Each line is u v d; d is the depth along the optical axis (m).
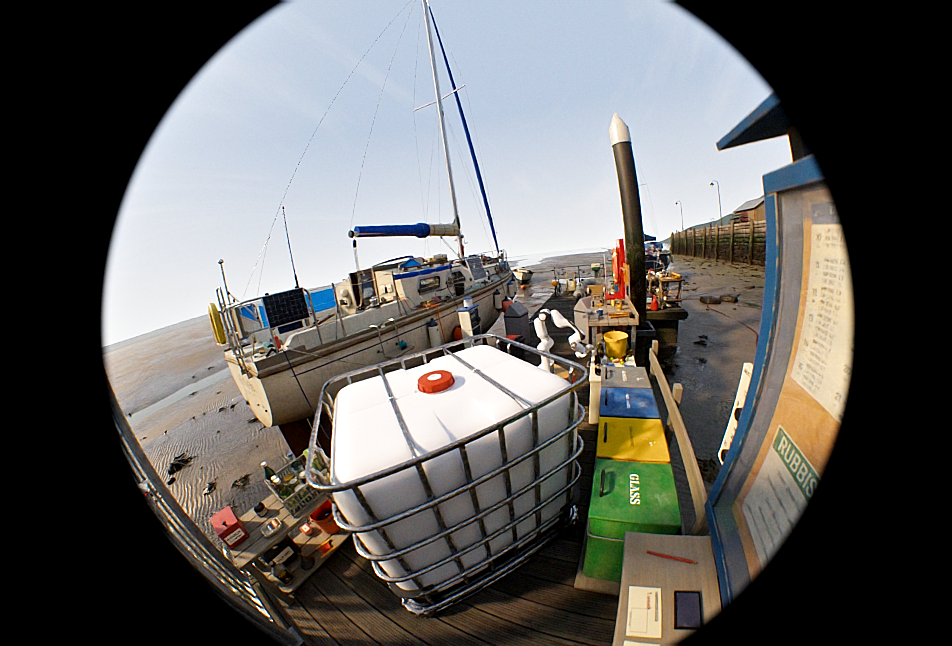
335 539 1.310
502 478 0.954
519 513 1.060
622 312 3.039
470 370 1.407
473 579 1.042
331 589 1.006
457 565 0.917
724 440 0.486
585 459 1.926
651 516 0.731
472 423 0.957
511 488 0.993
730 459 0.371
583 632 0.713
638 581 0.414
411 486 0.765
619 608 0.366
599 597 0.869
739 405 0.438
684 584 0.357
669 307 5.778
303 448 2.881
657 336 5.941
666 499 0.776
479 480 0.858
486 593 1.016
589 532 0.871
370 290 4.070
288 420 2.343
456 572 0.944
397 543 0.766
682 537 0.481
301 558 1.073
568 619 0.798
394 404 1.113
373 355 2.807
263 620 0.561
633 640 0.281
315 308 4.367
